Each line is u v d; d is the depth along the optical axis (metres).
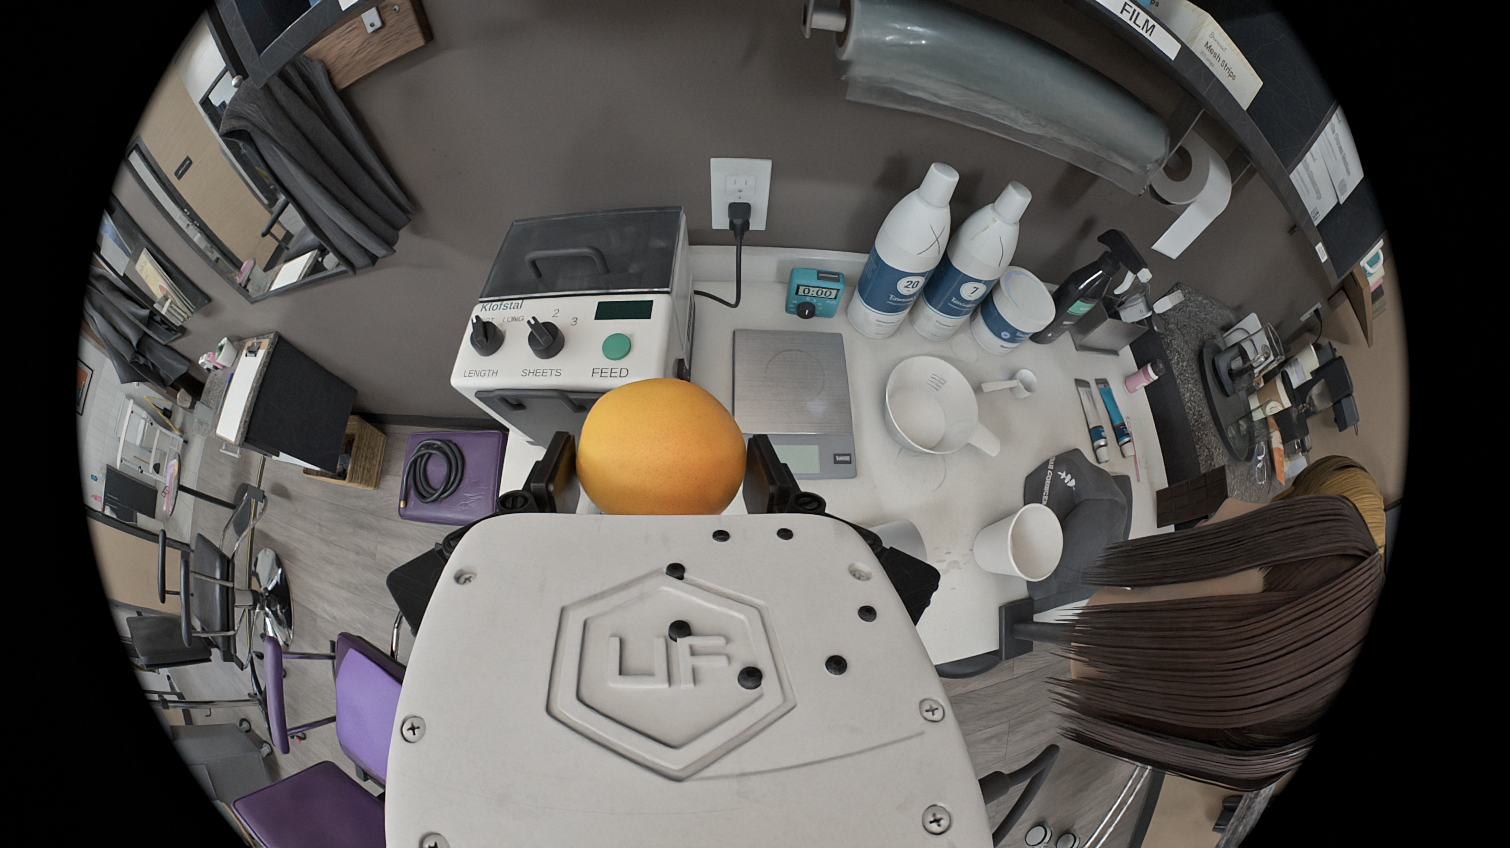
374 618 0.962
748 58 0.286
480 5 0.186
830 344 0.523
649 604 0.066
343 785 0.304
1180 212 0.215
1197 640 0.100
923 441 0.492
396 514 1.140
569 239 0.405
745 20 0.248
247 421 0.494
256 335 0.583
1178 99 0.178
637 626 0.061
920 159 0.383
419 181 0.362
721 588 0.071
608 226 0.392
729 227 0.459
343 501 1.127
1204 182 0.159
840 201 0.457
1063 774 0.771
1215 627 0.091
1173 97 0.180
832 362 0.513
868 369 0.534
